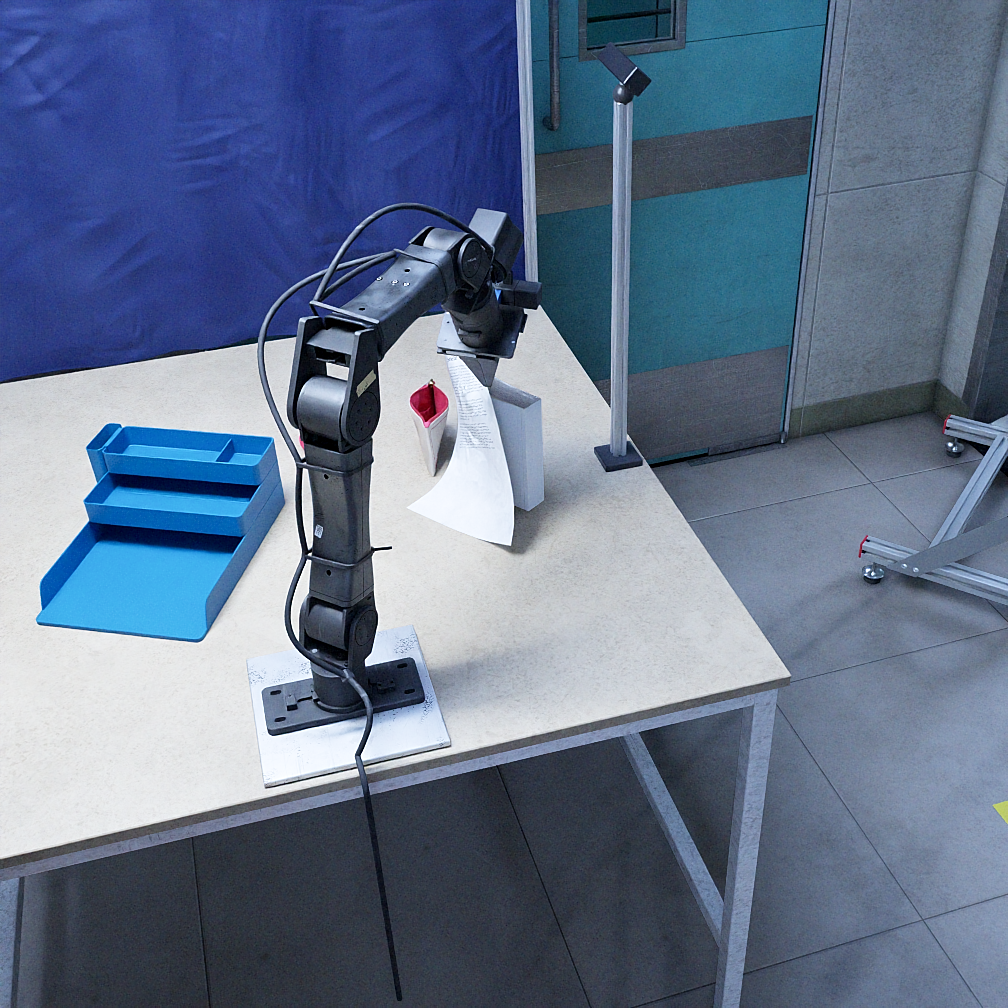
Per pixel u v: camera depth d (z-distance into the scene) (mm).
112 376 2173
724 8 2612
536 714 1447
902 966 2021
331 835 2293
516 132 2184
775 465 3245
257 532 1729
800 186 2910
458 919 2131
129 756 1418
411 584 1657
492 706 1461
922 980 1999
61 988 2052
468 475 1800
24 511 1838
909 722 2468
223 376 2156
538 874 2201
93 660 1557
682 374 3115
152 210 2089
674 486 3184
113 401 2100
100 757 1419
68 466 1936
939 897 2127
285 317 2255
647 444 3209
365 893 2183
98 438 1789
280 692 1475
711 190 2847
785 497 3124
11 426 2045
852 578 2847
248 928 2133
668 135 2738
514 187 2242
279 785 1373
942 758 2386
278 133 2058
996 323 3087
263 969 2066
